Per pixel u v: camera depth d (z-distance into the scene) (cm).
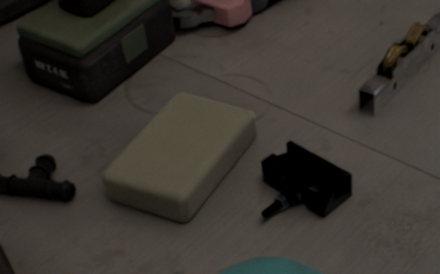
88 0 71.4
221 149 65.5
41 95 74.6
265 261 13.4
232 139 66.5
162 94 74.8
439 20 79.1
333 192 63.5
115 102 73.9
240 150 68.0
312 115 72.8
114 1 74.4
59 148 69.6
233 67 77.6
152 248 61.9
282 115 72.8
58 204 65.1
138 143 65.8
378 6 85.0
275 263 13.4
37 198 65.5
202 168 63.9
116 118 72.4
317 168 66.2
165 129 67.0
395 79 73.6
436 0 85.8
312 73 77.0
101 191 66.1
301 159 66.9
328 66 77.8
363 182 67.0
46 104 73.7
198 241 62.4
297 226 63.5
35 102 73.9
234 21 80.5
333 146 70.0
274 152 69.4
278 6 84.9
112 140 70.4
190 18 79.9
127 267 60.6
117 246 62.0
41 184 64.5
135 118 72.4
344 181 64.9
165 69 77.4
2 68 77.3
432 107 73.6
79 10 72.1
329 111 73.2
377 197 65.8
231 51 79.4
